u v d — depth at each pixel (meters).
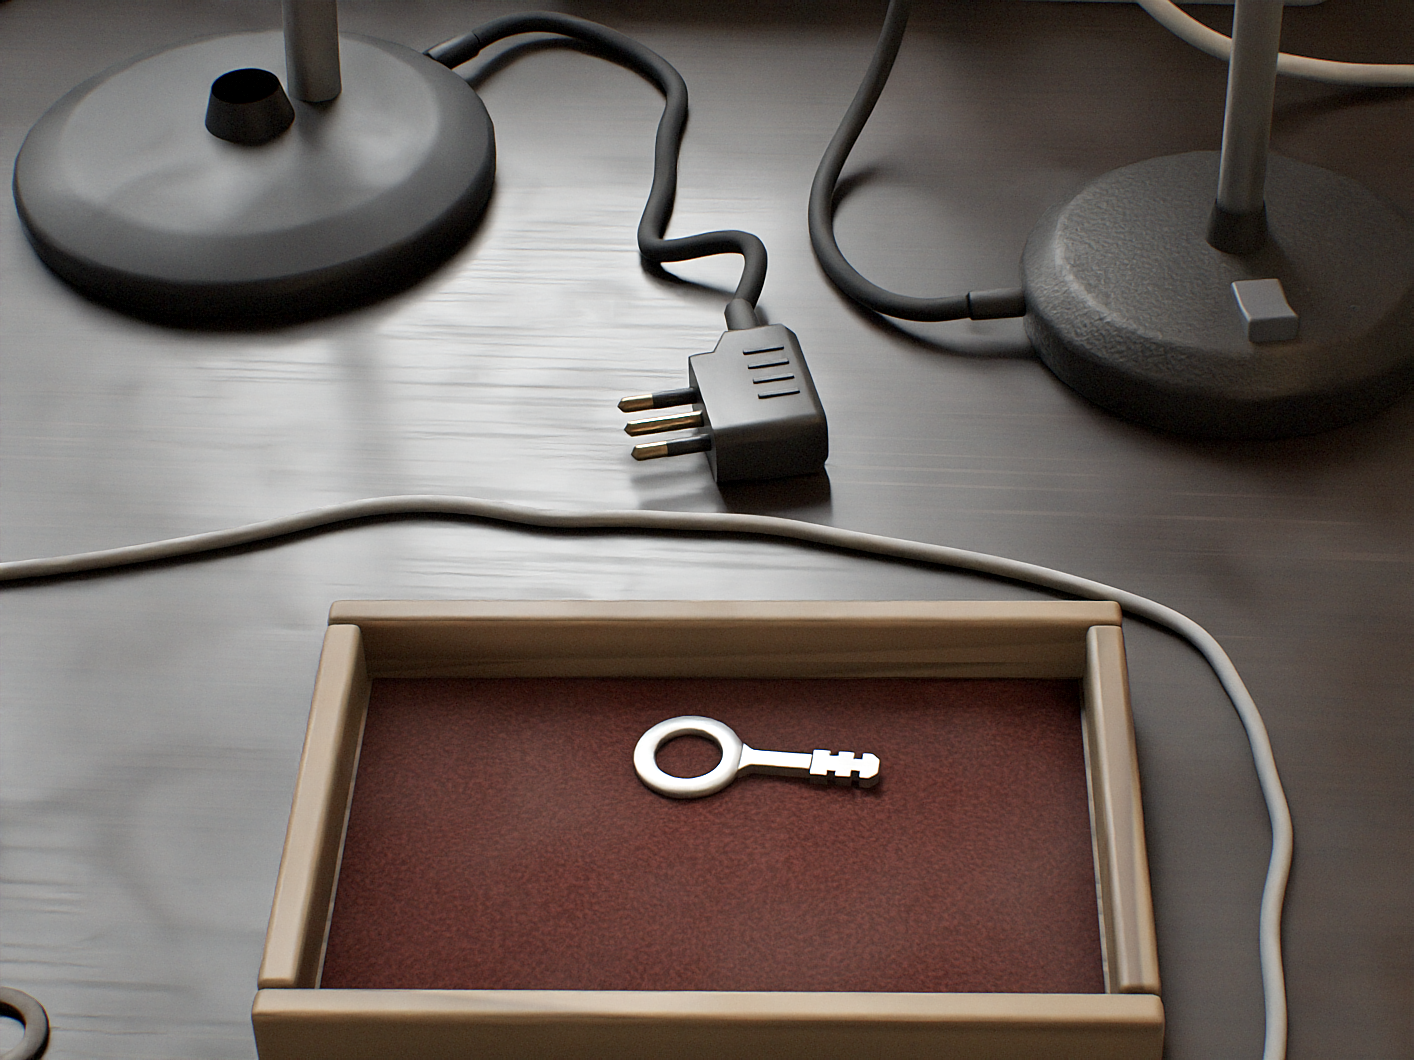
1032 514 0.722
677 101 0.855
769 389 0.733
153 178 0.810
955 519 0.721
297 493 0.735
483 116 0.842
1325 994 0.606
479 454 0.745
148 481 0.741
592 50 0.889
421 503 0.726
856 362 0.770
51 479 0.742
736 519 0.718
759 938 0.612
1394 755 0.657
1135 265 0.760
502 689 0.671
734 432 0.723
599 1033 0.579
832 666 0.670
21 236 0.823
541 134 0.855
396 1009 0.580
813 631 0.663
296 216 0.796
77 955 0.623
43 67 0.890
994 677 0.670
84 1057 0.602
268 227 0.793
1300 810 0.645
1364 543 0.711
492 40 0.880
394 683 0.673
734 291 0.795
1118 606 0.663
